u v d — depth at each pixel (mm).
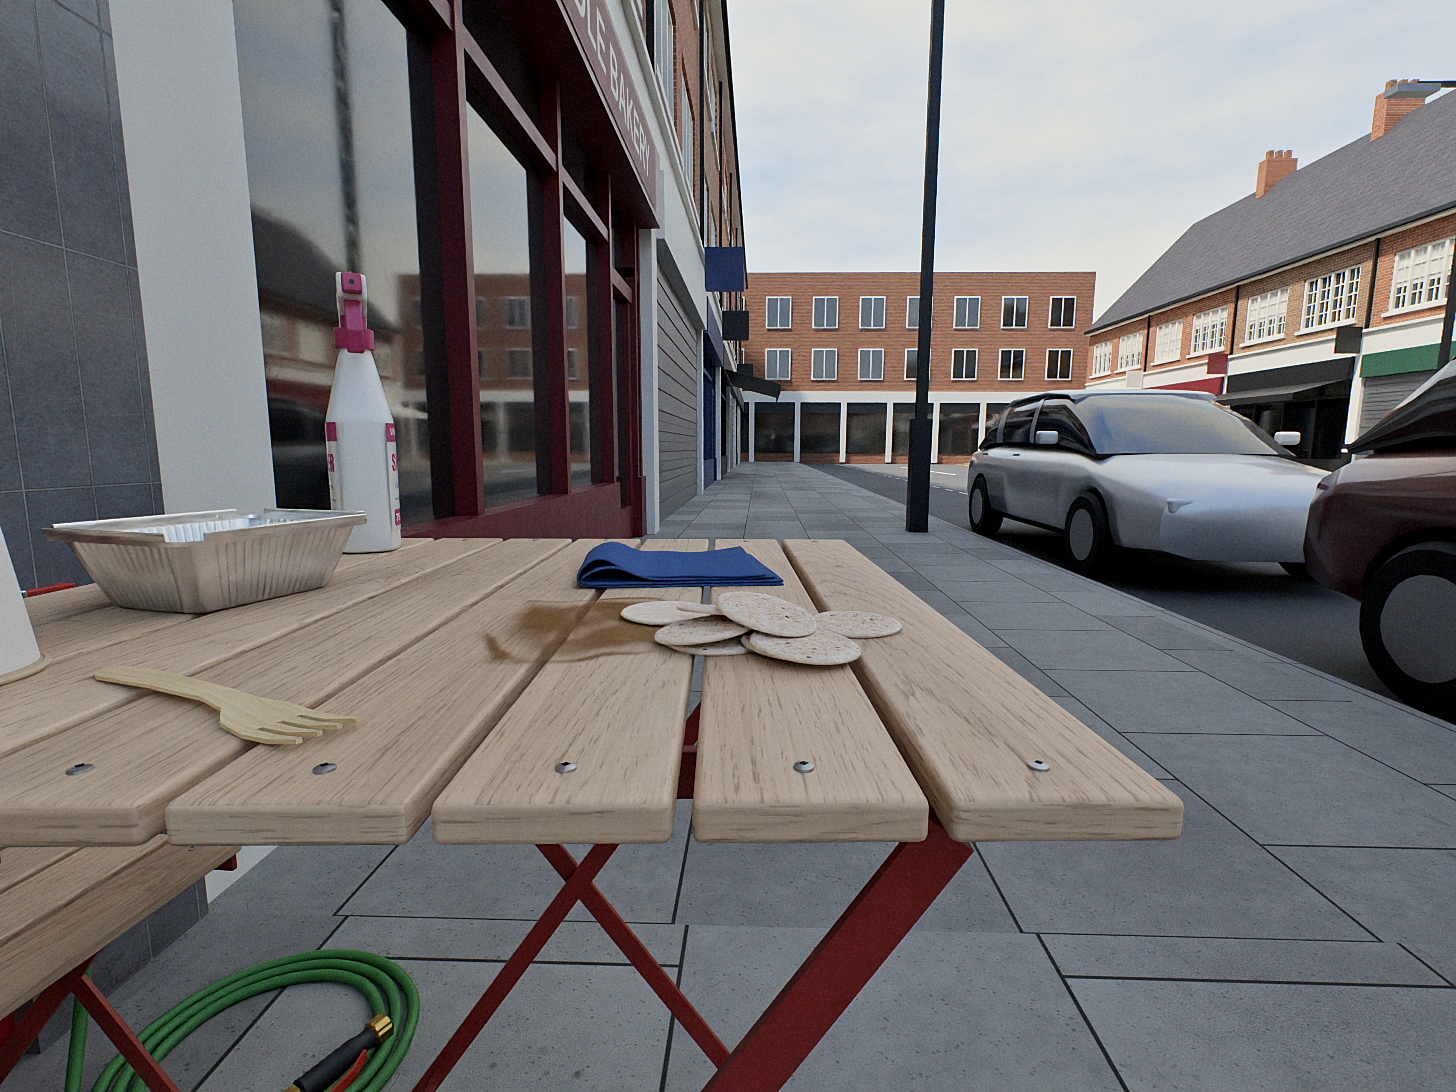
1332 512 3005
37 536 963
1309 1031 1023
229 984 1091
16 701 284
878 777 223
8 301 923
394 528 687
